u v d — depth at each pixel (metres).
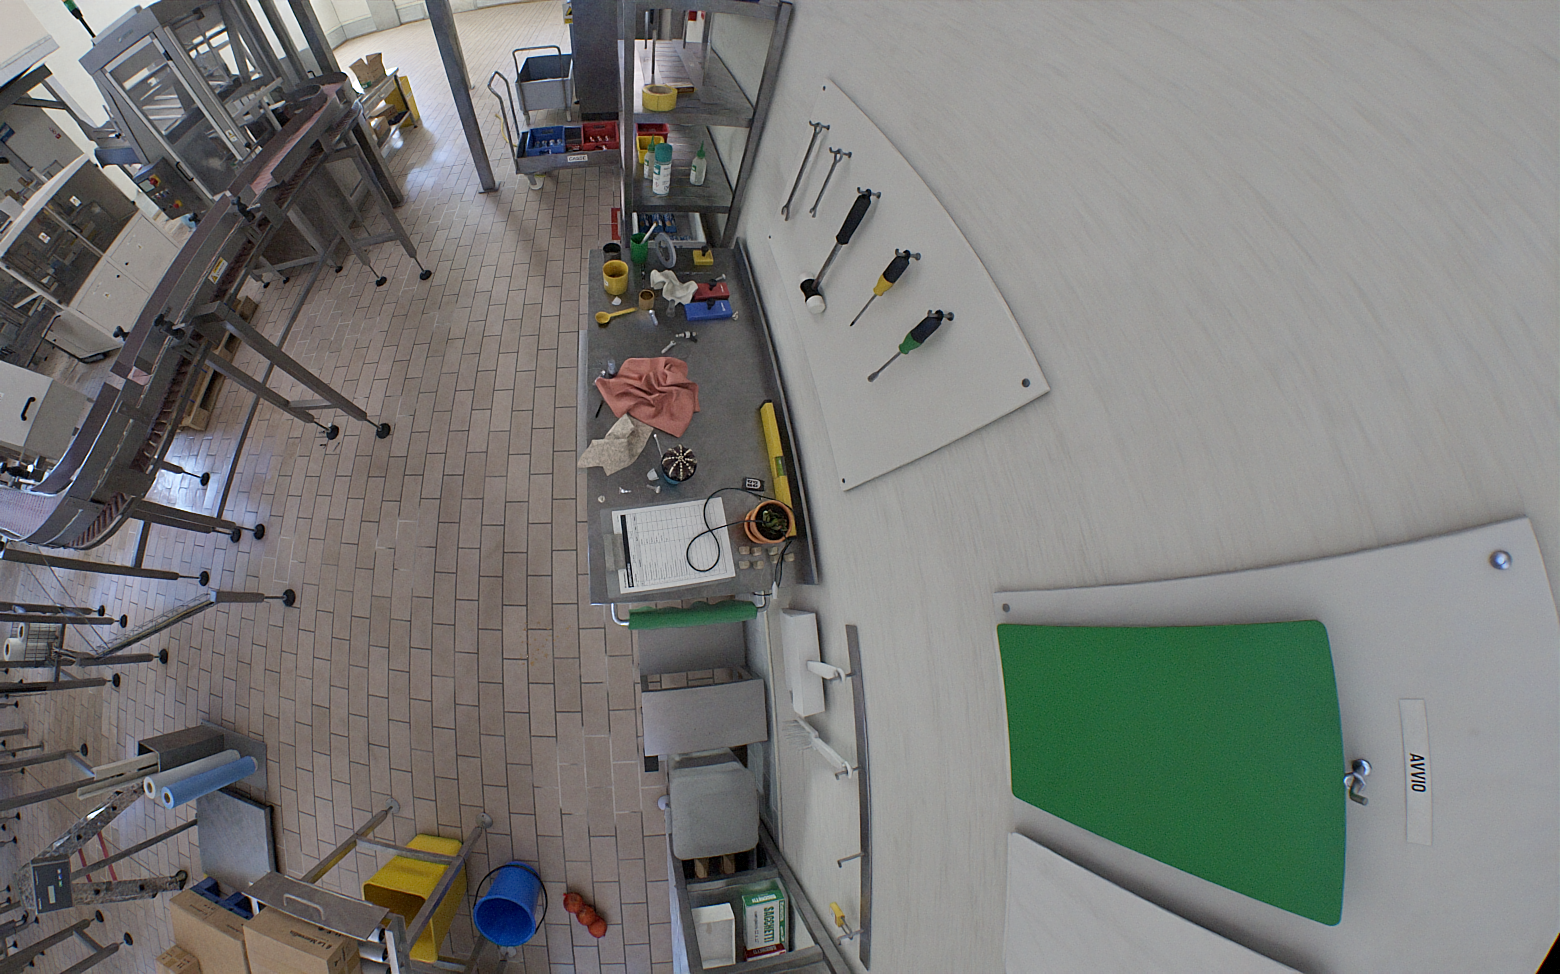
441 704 1.399
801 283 0.805
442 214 2.775
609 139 2.791
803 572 0.884
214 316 0.882
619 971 0.837
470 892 0.996
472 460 1.912
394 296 2.392
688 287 1.231
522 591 1.649
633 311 1.210
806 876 0.661
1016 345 0.332
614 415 1.061
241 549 1.613
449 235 2.654
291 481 1.810
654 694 1.123
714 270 1.301
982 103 0.311
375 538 1.713
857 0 0.460
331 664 1.420
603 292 1.246
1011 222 0.320
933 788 0.377
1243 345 0.108
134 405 0.658
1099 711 0.176
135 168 2.497
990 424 0.388
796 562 0.900
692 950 0.497
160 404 0.789
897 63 0.429
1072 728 0.196
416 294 2.395
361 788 1.170
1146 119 0.142
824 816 0.659
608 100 3.237
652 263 1.307
